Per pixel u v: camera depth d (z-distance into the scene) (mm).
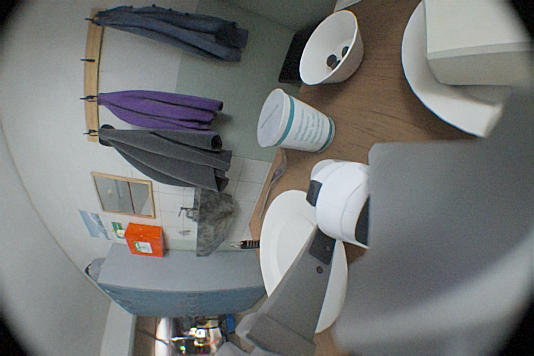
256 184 1262
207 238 938
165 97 623
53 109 510
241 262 1591
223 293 1286
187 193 1128
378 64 129
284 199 248
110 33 471
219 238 1072
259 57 787
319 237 87
